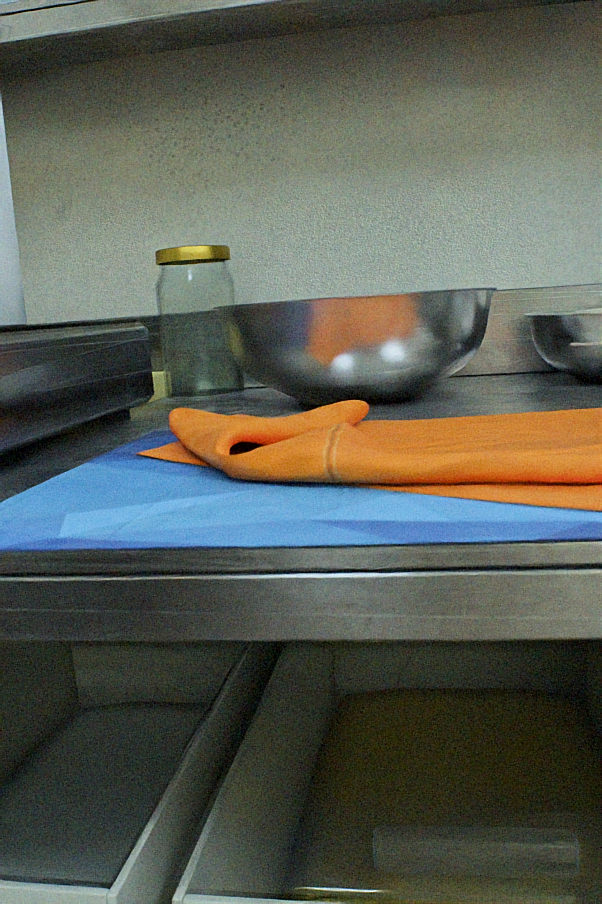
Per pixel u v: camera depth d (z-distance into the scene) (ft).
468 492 1.244
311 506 1.250
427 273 3.211
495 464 1.252
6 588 1.142
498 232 3.137
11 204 2.188
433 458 1.301
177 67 3.209
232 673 2.196
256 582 1.078
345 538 1.065
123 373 2.385
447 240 3.174
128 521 1.237
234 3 2.541
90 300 3.455
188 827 1.747
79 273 3.440
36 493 1.496
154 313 3.421
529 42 2.985
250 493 1.370
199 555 1.084
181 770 1.735
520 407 2.200
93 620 1.129
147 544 1.102
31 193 3.405
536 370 3.114
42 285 3.477
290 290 3.311
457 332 2.334
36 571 1.130
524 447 1.570
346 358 2.269
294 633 1.084
